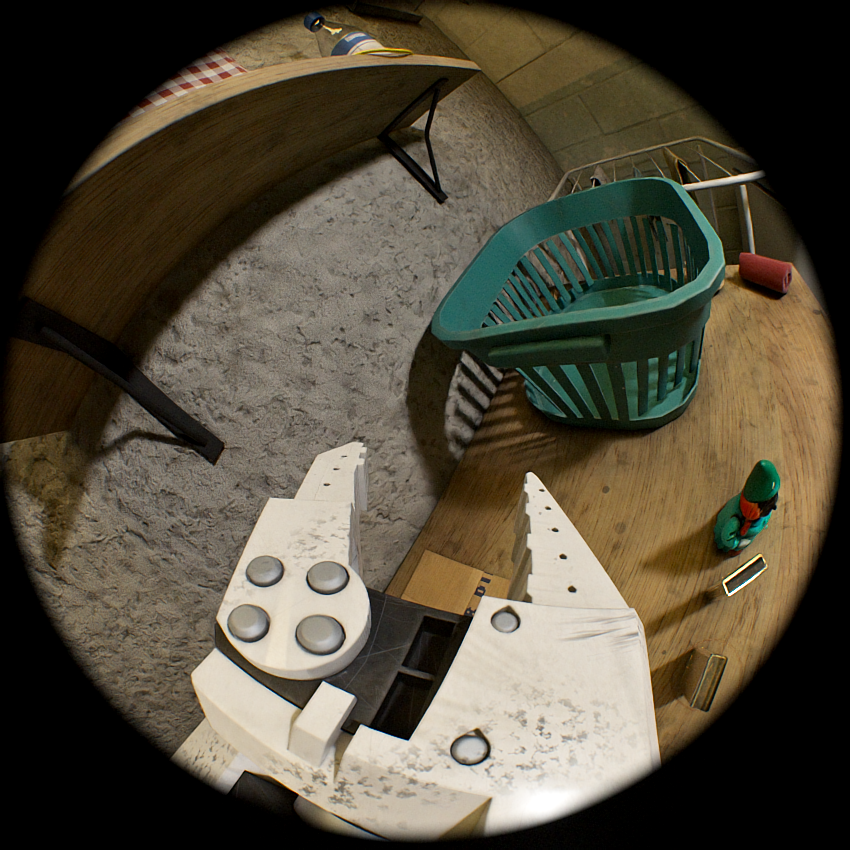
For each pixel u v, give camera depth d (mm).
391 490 408
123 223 84
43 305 56
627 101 374
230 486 276
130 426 199
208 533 256
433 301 428
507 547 325
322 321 332
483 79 517
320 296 327
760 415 161
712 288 109
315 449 336
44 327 59
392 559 416
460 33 376
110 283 112
